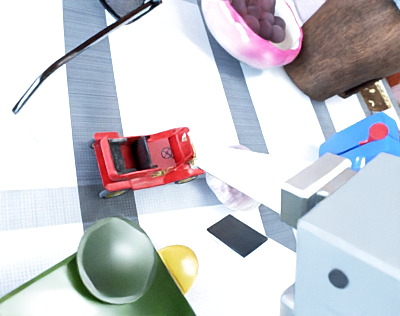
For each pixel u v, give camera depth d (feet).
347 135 1.108
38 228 0.595
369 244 0.254
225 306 0.761
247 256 0.535
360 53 1.121
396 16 1.002
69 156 0.687
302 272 0.317
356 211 0.293
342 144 1.107
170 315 0.400
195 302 0.722
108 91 0.811
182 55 1.029
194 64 1.045
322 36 1.193
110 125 0.778
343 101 1.602
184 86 0.977
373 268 0.240
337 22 1.131
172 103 0.922
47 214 0.615
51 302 0.316
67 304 0.325
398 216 0.277
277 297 0.477
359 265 0.251
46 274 0.326
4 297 0.291
